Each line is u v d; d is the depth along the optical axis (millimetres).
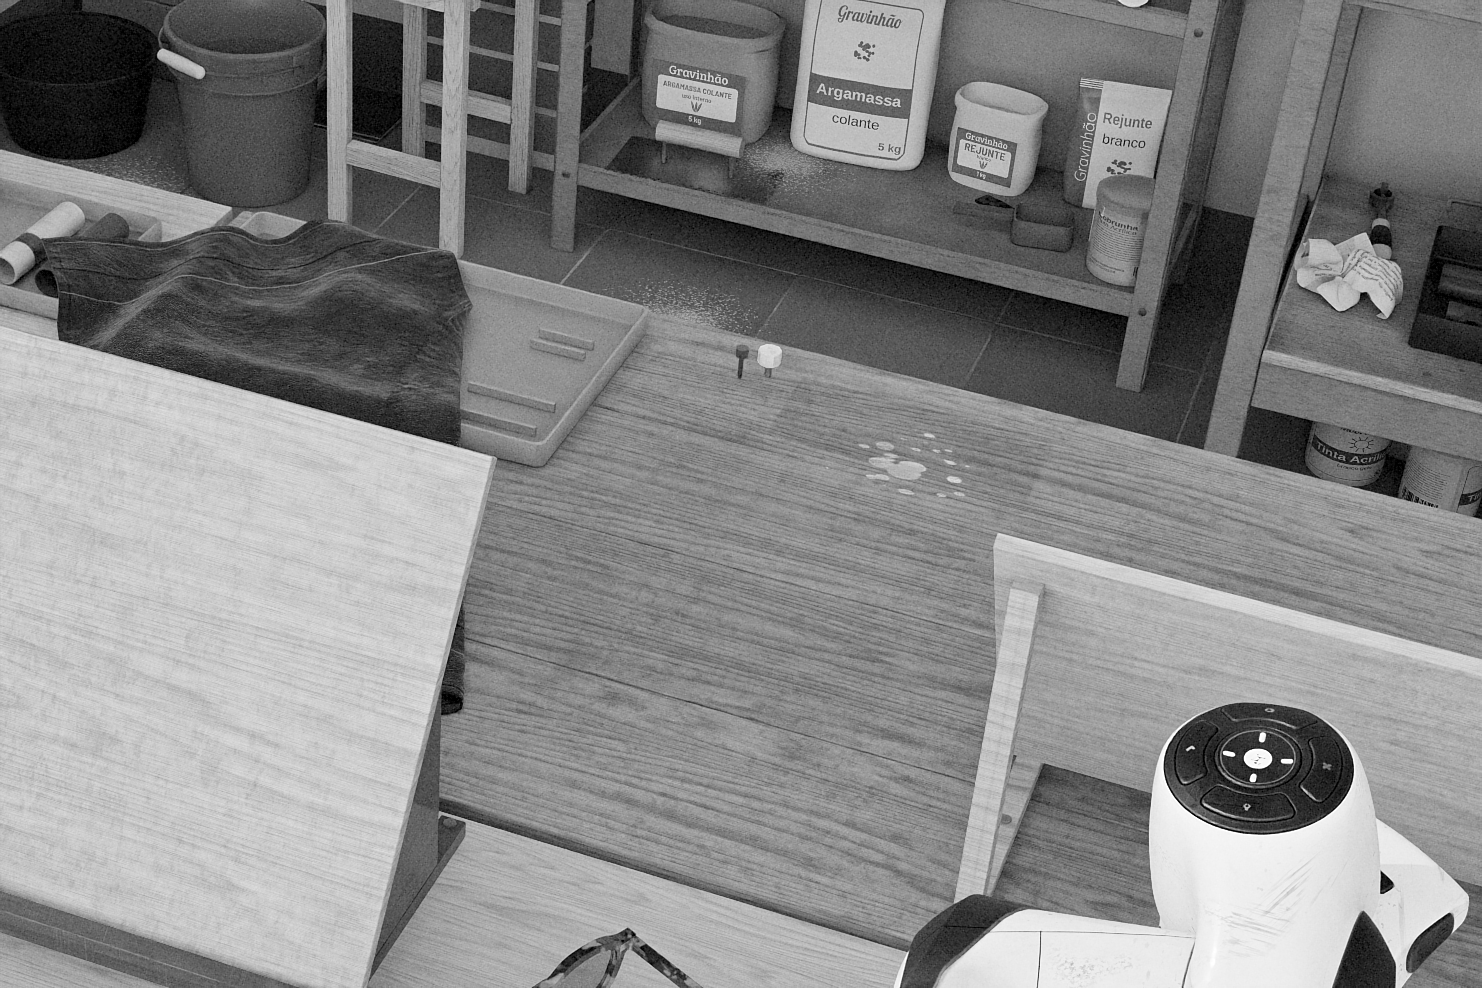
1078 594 1346
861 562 1781
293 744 1374
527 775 1566
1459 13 2883
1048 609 1377
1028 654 1360
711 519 1808
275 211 3774
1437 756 1381
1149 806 1591
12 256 1973
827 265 3780
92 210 2074
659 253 3767
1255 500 1888
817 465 1877
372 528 1364
